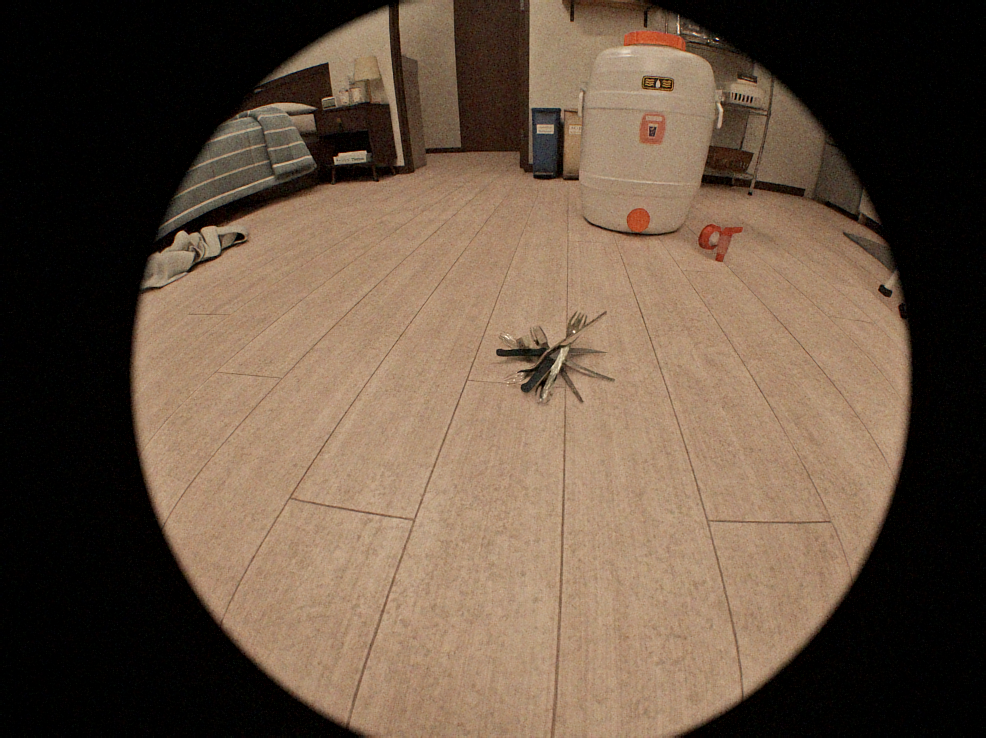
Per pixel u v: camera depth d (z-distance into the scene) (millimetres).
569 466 384
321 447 403
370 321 645
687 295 735
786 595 264
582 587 283
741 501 343
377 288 765
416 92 2412
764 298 735
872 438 403
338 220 1302
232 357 557
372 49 1856
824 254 1041
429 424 435
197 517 317
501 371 522
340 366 533
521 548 311
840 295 773
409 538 317
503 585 285
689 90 806
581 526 328
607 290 751
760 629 245
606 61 848
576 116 1788
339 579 284
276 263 930
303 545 306
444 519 334
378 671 229
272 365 536
